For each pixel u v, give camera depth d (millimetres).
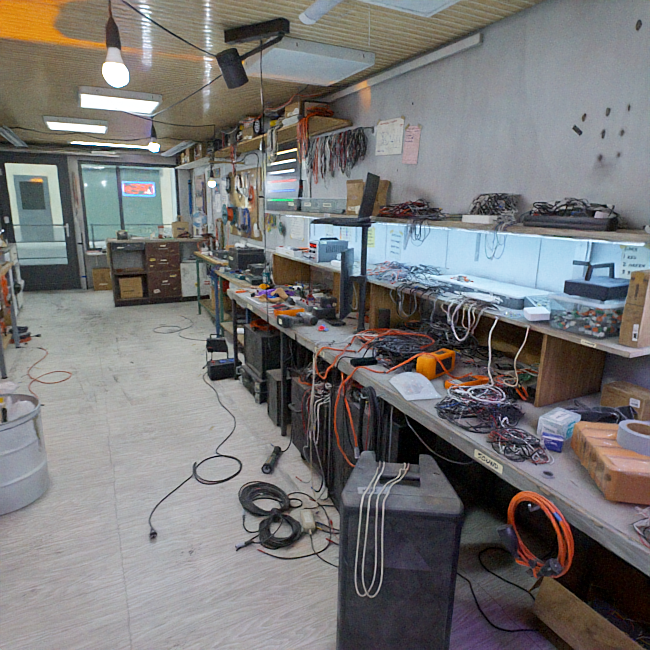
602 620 1486
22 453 2308
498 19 2132
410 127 2778
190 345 5042
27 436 2324
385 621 1501
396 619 1515
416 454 1912
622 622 1657
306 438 2612
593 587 1832
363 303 2586
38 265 7738
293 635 1688
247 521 2285
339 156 3572
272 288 3942
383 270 2772
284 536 2187
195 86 3493
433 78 2567
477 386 1730
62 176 7603
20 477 2314
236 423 3291
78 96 3653
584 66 1809
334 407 2246
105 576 1935
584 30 1796
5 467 2255
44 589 1865
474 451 1444
